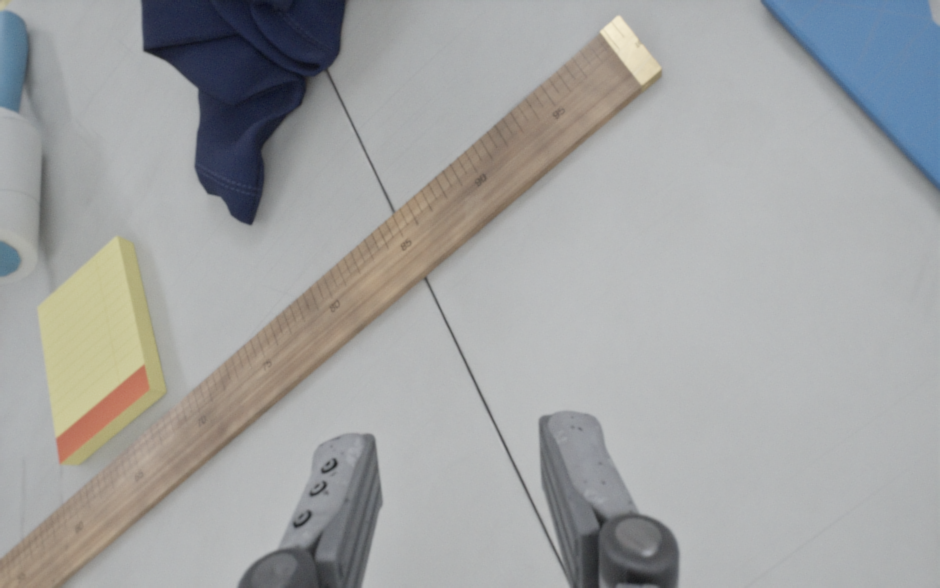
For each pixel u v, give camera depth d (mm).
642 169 262
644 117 268
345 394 290
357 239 309
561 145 273
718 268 241
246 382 306
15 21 458
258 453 300
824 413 216
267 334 308
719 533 219
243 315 325
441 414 269
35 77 456
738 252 240
